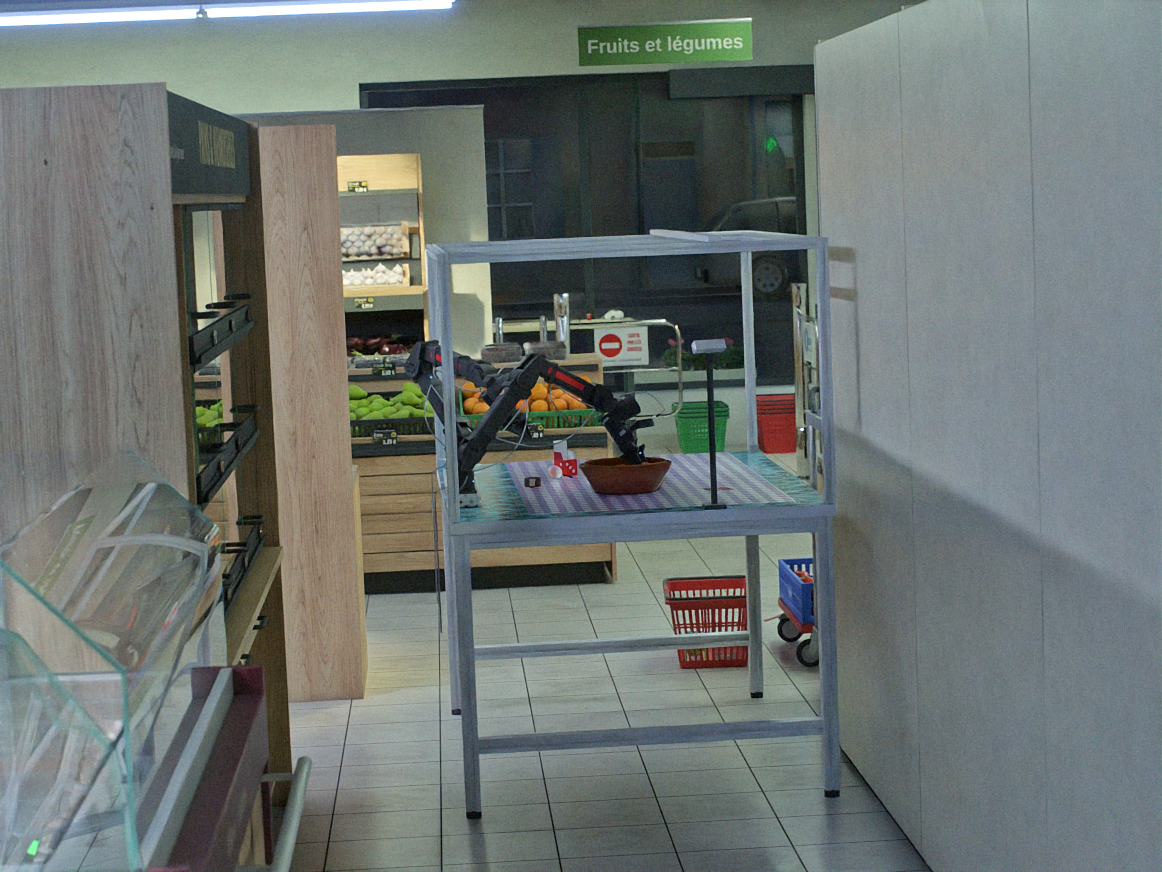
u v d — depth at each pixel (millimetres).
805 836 6589
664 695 8501
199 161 5491
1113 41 4169
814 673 8774
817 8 16467
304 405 8544
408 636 9849
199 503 5455
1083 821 4613
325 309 8518
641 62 13049
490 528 6837
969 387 5448
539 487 7566
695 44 13057
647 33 13037
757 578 8351
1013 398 5031
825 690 6962
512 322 14324
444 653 9451
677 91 16315
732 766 7420
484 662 9236
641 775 7353
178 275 5392
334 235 8497
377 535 10852
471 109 14166
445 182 14195
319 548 8591
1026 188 4836
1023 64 4812
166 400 4615
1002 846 5320
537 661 9213
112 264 4587
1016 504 5047
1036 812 4990
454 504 6830
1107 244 4269
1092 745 4524
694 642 8363
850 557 7182
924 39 5762
